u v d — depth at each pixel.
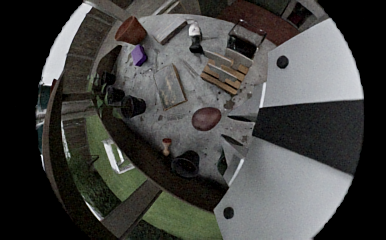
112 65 0.333
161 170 0.262
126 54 0.310
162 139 0.309
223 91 0.247
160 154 0.322
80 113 0.238
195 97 0.266
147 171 0.227
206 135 0.274
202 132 0.275
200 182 0.295
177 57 0.261
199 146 0.283
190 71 0.259
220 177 0.283
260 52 0.204
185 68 0.261
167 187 0.215
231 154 0.061
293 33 0.623
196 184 0.278
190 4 0.441
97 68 0.248
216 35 0.225
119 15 0.159
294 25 0.517
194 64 0.253
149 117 0.310
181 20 0.216
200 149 0.284
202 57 0.246
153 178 0.218
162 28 0.234
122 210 0.108
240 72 0.207
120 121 0.334
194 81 0.261
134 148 0.272
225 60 0.142
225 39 0.221
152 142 0.322
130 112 0.261
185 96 0.268
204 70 0.218
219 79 0.208
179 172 0.247
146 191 0.219
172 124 0.293
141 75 0.299
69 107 0.156
